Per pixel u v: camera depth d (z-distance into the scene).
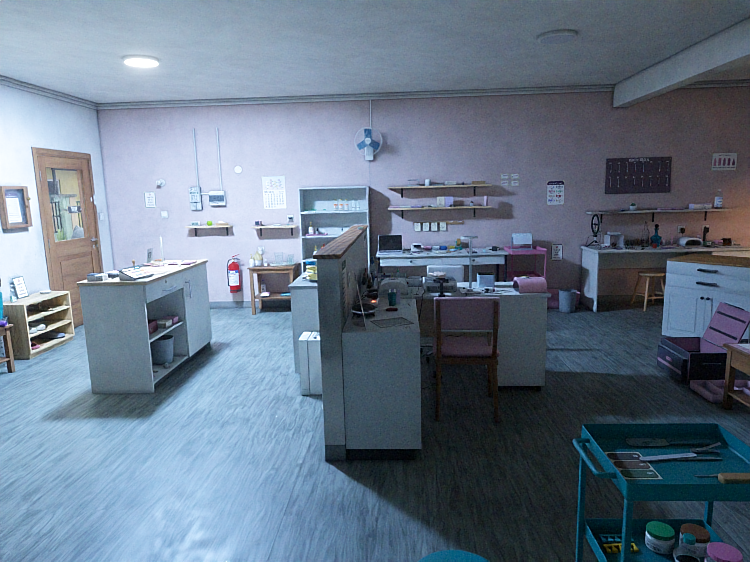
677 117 6.525
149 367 4.119
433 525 2.422
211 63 4.920
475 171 6.754
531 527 2.389
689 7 3.715
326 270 2.844
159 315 4.768
